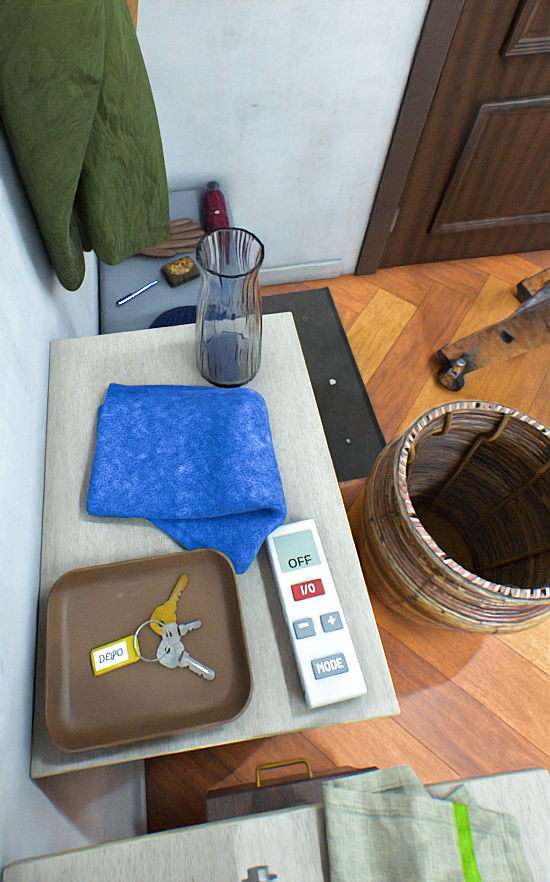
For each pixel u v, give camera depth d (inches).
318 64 48.83
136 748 18.83
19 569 19.82
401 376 63.79
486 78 52.28
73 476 24.50
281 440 25.33
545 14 47.85
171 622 20.82
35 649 20.52
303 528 22.16
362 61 49.16
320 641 19.77
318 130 54.41
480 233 70.16
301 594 20.62
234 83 49.22
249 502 21.81
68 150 22.51
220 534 22.28
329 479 24.21
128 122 23.75
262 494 21.97
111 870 15.47
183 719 18.96
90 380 27.38
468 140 57.14
